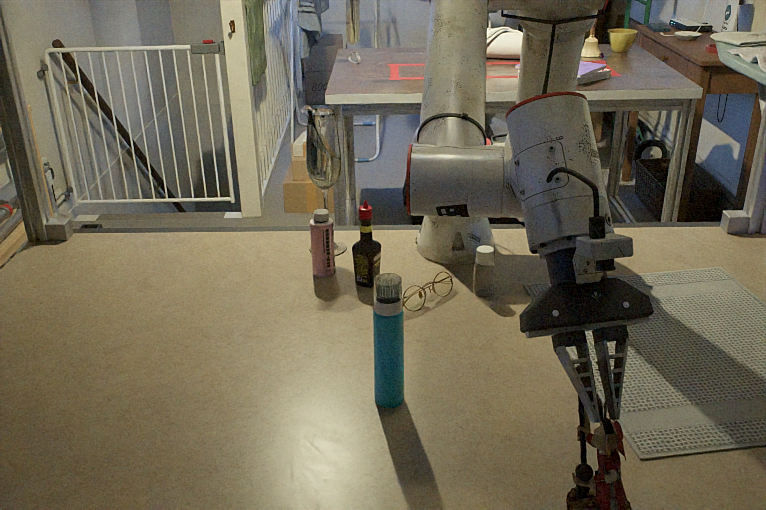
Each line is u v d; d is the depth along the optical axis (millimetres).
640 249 1464
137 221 3556
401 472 926
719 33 2636
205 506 882
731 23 3109
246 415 1031
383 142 4555
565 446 962
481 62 932
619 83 2366
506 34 2675
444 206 830
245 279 1385
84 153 3825
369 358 1148
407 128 4802
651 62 2621
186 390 1085
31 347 1195
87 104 3877
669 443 959
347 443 975
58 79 3530
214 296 1331
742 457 937
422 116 894
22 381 1113
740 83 2955
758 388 1058
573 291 698
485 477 915
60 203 3481
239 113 3357
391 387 1024
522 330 706
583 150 706
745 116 3232
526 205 722
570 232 688
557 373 1104
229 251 1492
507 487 899
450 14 964
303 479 918
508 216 840
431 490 897
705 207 3369
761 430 978
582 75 2326
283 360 1148
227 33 3208
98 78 4038
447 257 1419
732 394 1047
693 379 1079
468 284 1351
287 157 4342
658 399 1040
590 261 676
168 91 5391
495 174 810
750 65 2272
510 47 2663
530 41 1136
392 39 5570
